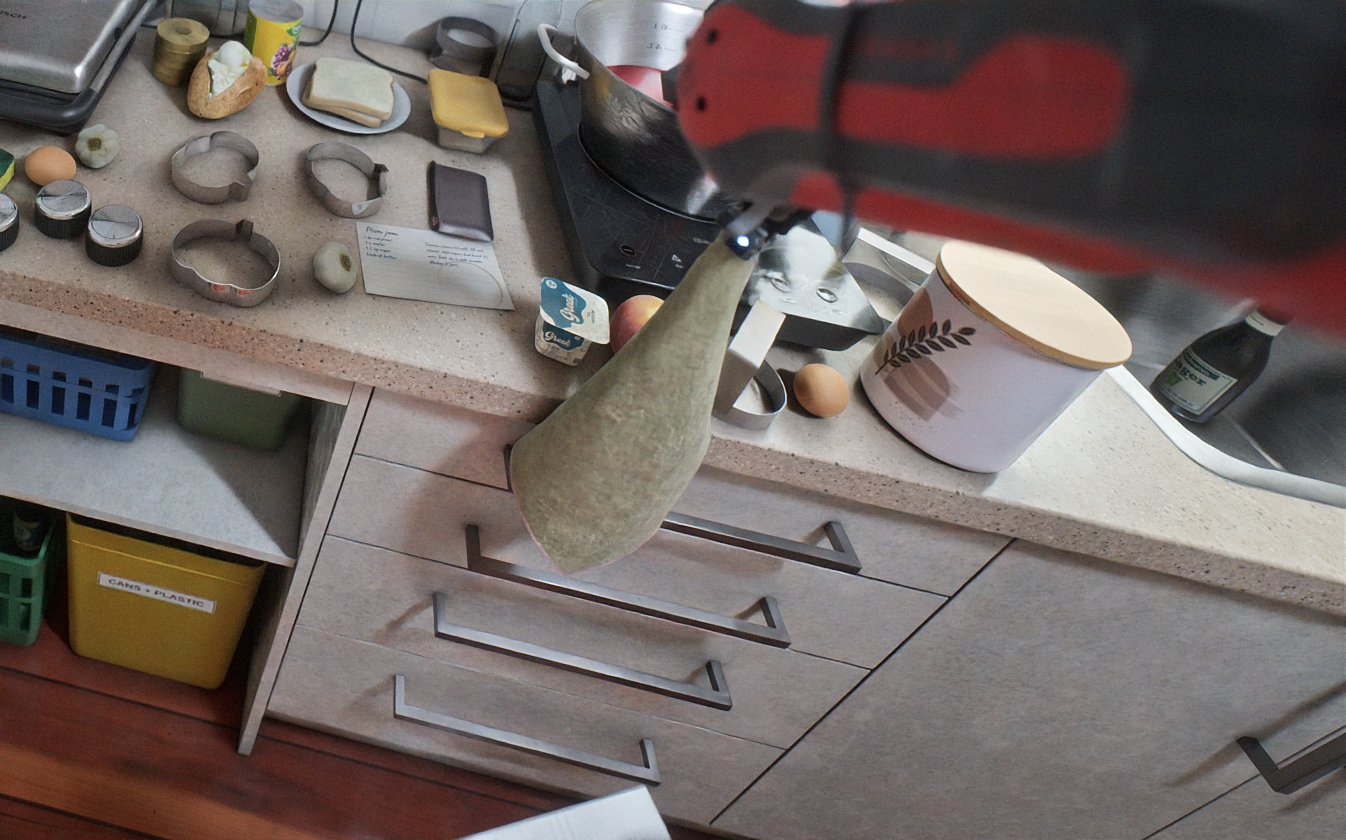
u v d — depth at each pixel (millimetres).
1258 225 150
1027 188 191
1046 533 693
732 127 320
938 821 957
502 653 865
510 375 722
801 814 998
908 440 721
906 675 840
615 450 651
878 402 740
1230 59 156
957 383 680
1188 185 158
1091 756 855
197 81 972
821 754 931
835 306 777
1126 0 178
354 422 791
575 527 691
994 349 655
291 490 1002
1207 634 744
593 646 902
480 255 852
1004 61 203
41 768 1111
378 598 924
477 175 956
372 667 994
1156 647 763
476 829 1123
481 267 837
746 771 972
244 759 1152
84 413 1046
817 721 907
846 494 708
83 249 778
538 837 514
